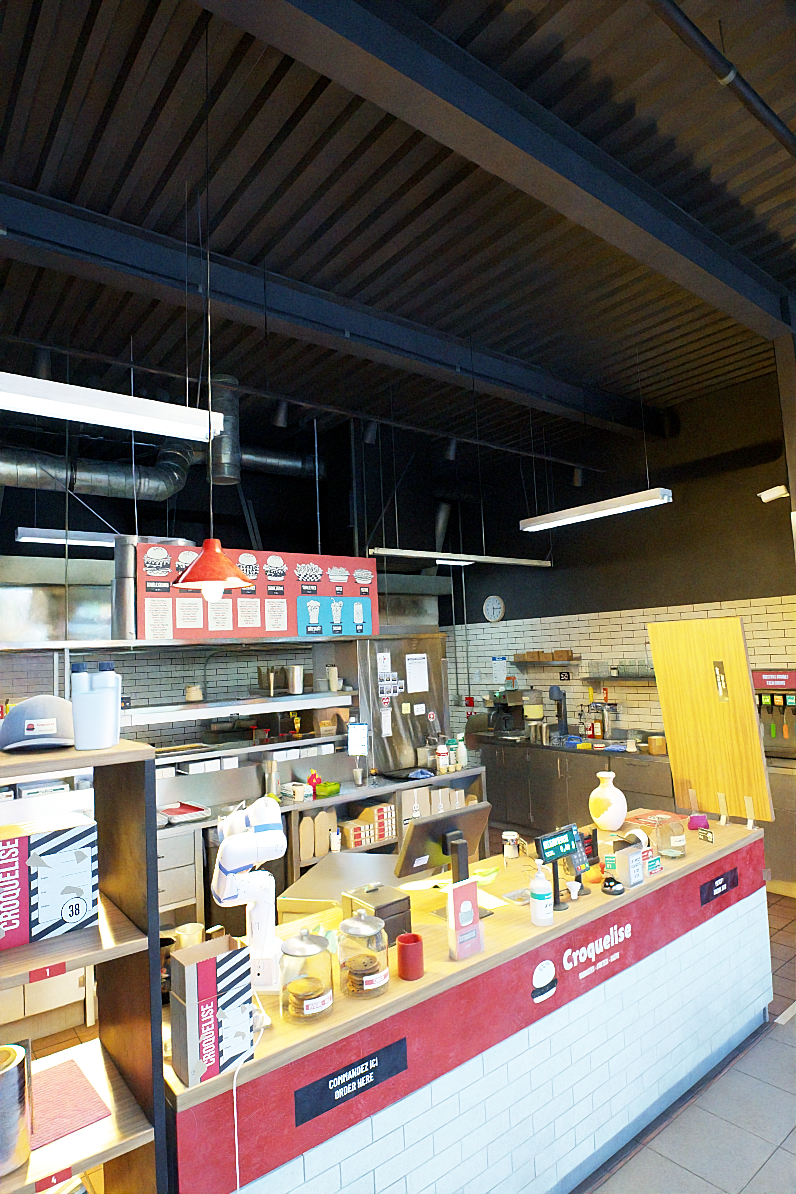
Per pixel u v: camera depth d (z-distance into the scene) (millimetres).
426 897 2444
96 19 2074
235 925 3855
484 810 2397
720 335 4585
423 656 5361
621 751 5589
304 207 3090
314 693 4750
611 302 4063
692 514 5793
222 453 4767
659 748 5354
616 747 5691
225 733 6559
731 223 3324
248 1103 1461
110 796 1598
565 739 6469
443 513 7322
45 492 6294
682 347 4705
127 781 1491
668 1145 2318
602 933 2290
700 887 2714
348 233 3327
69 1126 1338
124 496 4894
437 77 2260
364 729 4779
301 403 3495
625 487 6324
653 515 6089
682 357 4959
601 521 6530
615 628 6384
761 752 3034
